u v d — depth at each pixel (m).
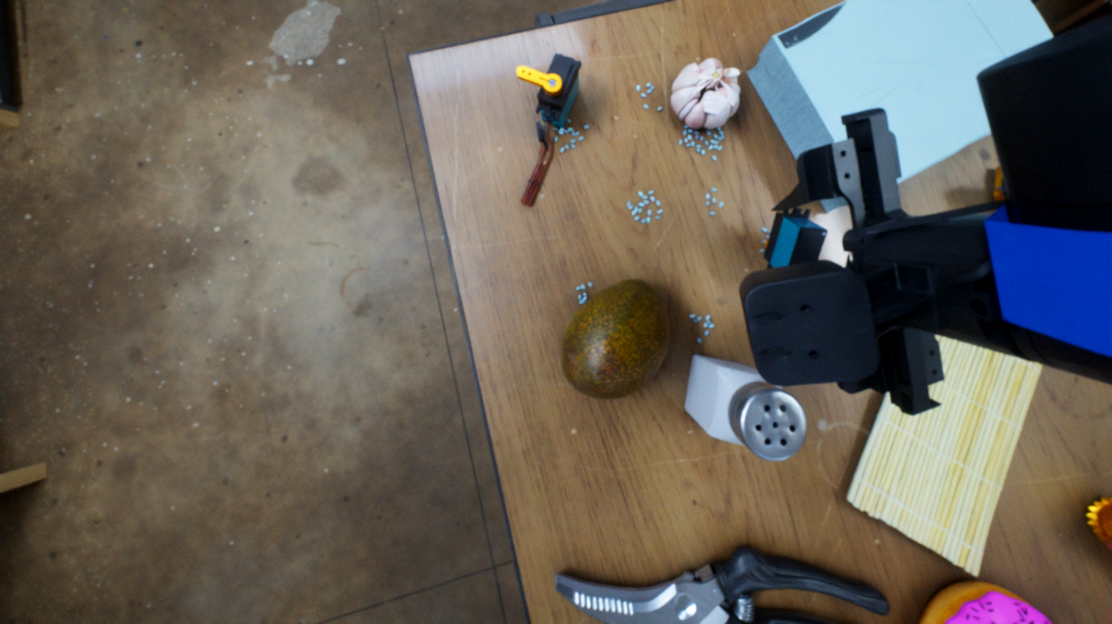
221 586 0.903
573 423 0.289
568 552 0.277
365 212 1.038
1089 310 0.102
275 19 1.098
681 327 0.303
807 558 0.285
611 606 0.263
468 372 0.996
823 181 0.198
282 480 0.940
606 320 0.231
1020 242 0.113
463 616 0.920
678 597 0.264
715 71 0.297
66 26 1.065
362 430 0.964
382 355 0.991
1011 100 0.101
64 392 0.942
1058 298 0.109
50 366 0.948
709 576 0.262
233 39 1.084
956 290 0.142
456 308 1.016
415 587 0.923
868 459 0.287
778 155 0.327
